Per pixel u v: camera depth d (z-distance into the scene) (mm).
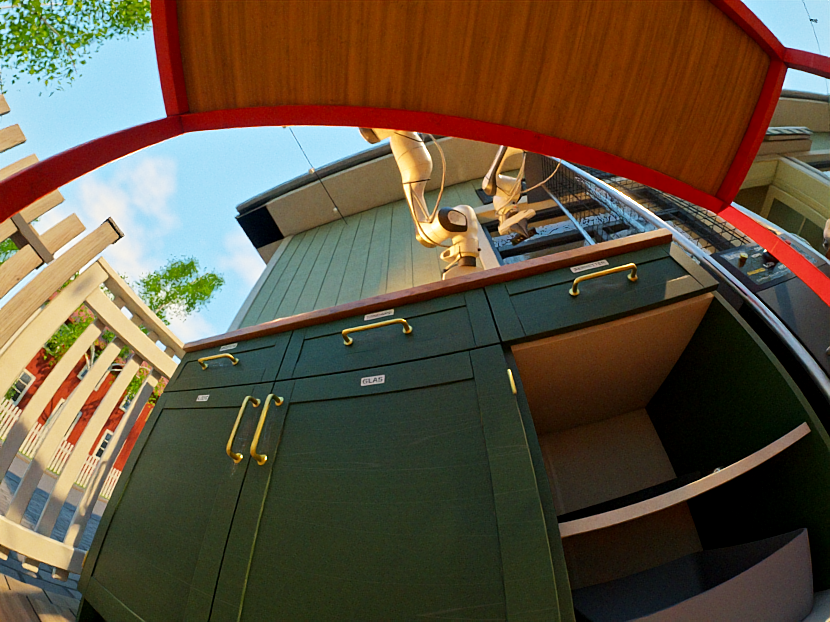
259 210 2771
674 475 515
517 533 265
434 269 1630
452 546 281
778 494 190
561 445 726
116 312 705
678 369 520
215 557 324
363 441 436
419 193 940
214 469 467
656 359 515
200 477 459
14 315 376
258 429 469
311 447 454
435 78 334
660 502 235
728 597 118
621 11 230
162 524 387
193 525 379
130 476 500
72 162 183
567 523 271
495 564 249
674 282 425
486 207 1984
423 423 428
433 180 2540
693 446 455
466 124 349
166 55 268
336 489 384
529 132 348
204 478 455
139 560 328
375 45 306
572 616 182
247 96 346
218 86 332
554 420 701
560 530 269
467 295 609
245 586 285
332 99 356
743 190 1900
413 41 301
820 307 237
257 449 476
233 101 349
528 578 222
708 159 342
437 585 249
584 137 366
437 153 2368
